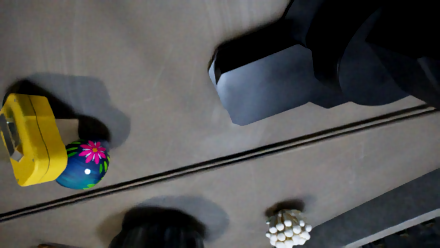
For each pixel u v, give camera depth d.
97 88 0.294
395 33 0.174
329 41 0.220
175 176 0.393
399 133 0.388
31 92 0.291
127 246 0.416
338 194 0.494
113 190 0.428
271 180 0.444
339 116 0.355
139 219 0.498
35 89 0.289
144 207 0.471
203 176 0.421
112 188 0.424
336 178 0.457
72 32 0.250
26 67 0.271
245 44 0.263
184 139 0.361
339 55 0.208
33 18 0.239
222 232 0.563
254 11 0.250
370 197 0.512
